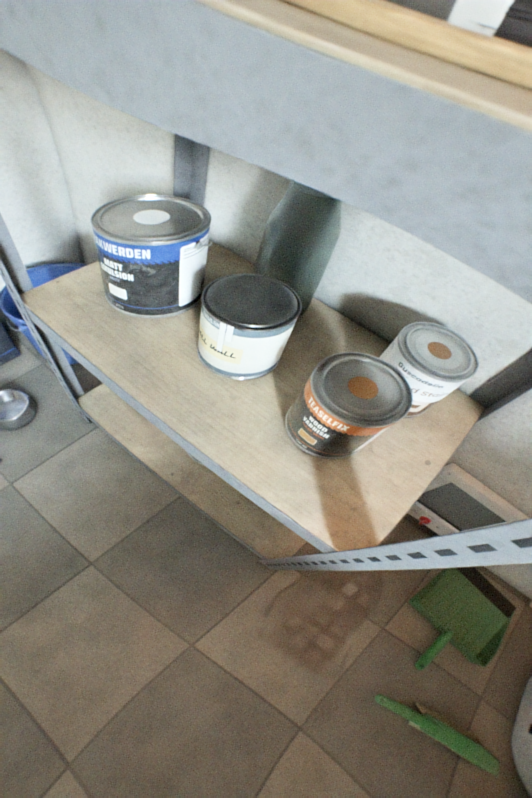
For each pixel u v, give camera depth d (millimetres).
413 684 725
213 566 818
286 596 804
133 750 593
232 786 590
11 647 645
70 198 876
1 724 584
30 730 586
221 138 118
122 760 584
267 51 88
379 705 693
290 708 667
